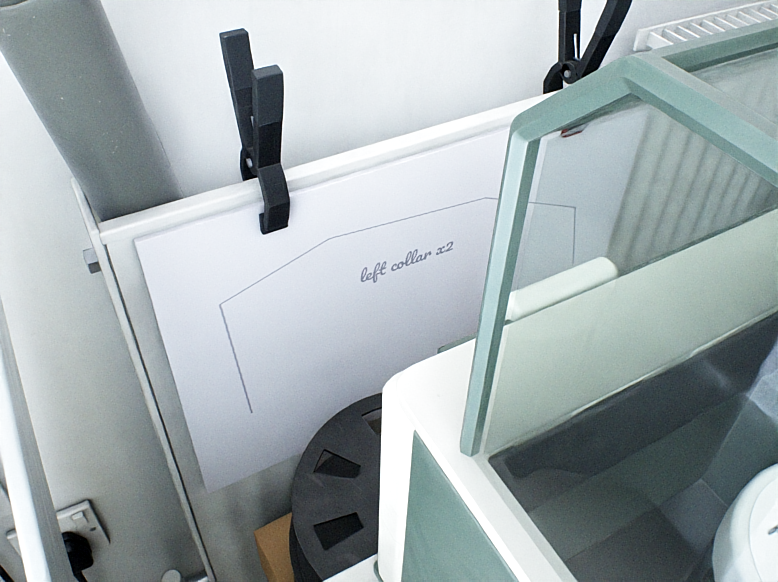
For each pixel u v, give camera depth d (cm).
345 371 62.6
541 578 14.5
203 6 46.6
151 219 43.8
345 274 54.8
